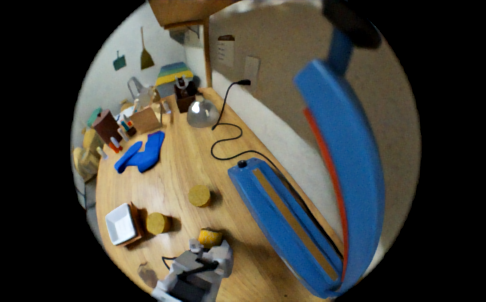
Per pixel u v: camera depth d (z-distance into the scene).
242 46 0.282
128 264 0.079
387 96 0.070
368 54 0.066
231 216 0.233
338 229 0.205
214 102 0.541
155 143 0.328
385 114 0.082
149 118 0.342
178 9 0.137
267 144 0.380
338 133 0.051
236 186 0.250
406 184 0.052
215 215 0.230
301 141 0.248
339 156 0.054
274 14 0.145
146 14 0.455
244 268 0.161
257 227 0.222
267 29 0.184
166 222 0.180
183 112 0.461
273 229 0.170
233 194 0.268
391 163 0.085
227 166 0.317
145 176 0.259
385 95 0.072
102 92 0.802
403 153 0.062
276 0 0.114
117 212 0.141
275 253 0.185
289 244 0.153
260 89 0.303
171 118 0.433
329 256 0.128
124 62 0.827
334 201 0.207
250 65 0.285
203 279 0.066
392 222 0.064
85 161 0.477
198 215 0.224
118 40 0.450
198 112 0.377
